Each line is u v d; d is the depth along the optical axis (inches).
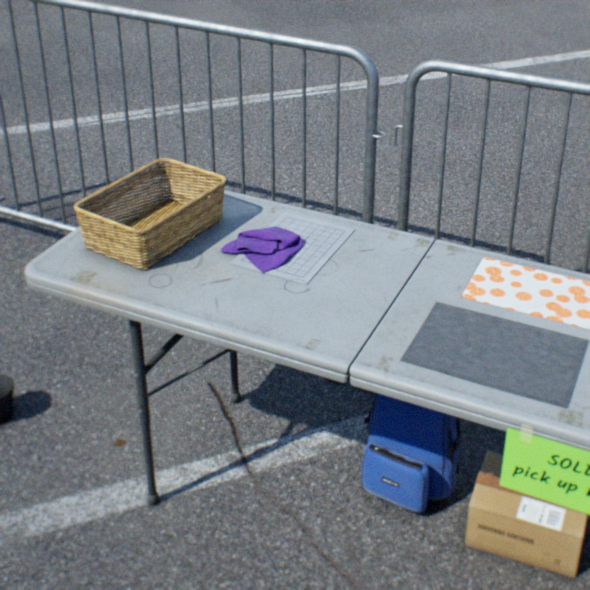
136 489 104.63
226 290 89.32
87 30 248.32
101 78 217.27
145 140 187.35
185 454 109.66
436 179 174.98
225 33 117.38
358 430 113.98
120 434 112.38
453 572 95.62
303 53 114.32
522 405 75.59
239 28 116.55
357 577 94.79
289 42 113.95
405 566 96.14
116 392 119.16
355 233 99.53
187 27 119.47
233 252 94.81
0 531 98.92
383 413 101.11
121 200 99.00
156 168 103.10
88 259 93.66
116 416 115.18
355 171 177.17
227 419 115.17
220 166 177.70
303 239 97.94
